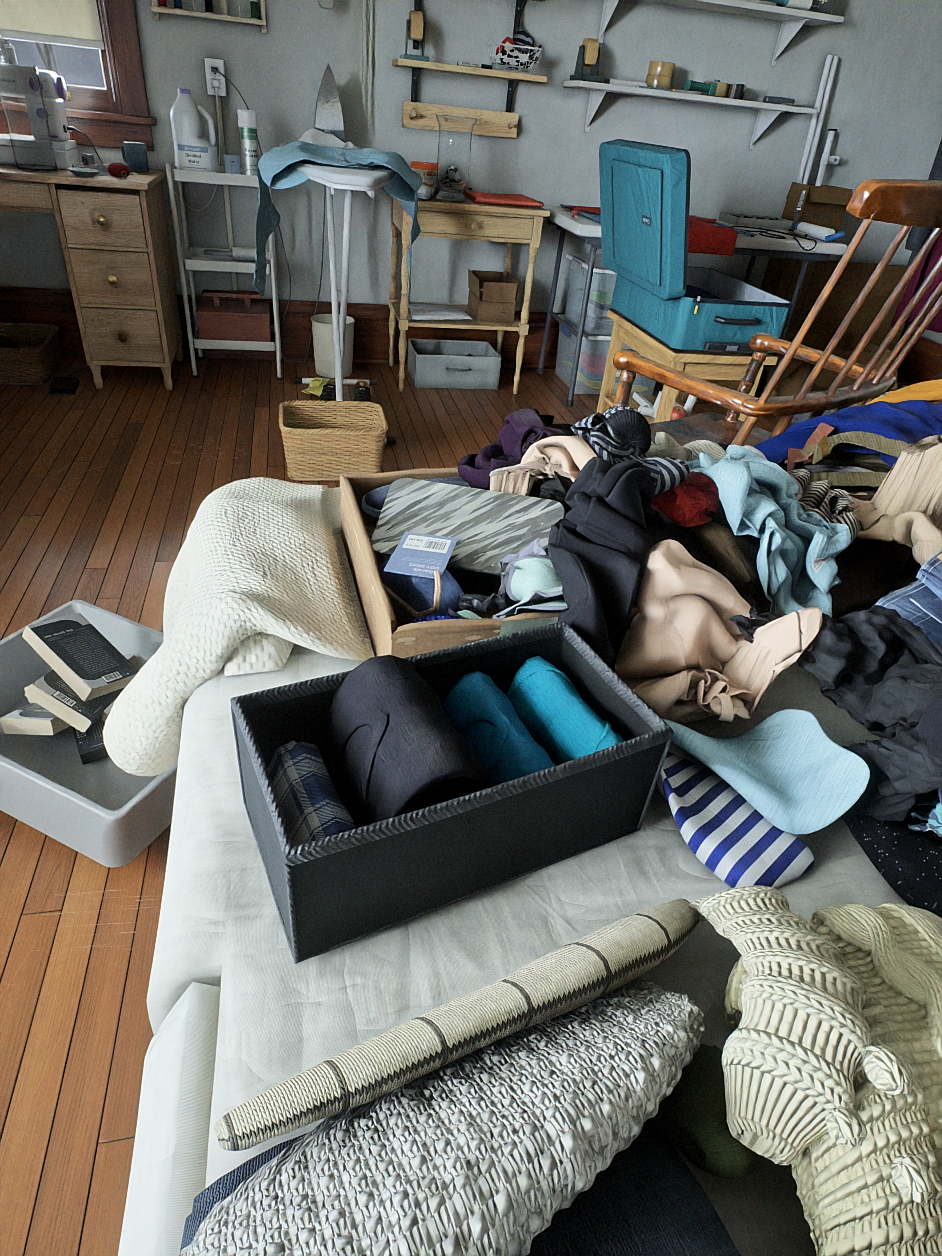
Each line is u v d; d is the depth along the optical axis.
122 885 1.183
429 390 3.353
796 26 3.065
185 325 3.357
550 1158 0.300
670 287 2.335
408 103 3.007
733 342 2.488
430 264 3.428
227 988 0.456
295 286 3.370
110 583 1.873
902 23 3.230
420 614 0.709
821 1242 0.333
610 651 0.643
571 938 0.503
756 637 0.649
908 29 3.248
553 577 0.697
